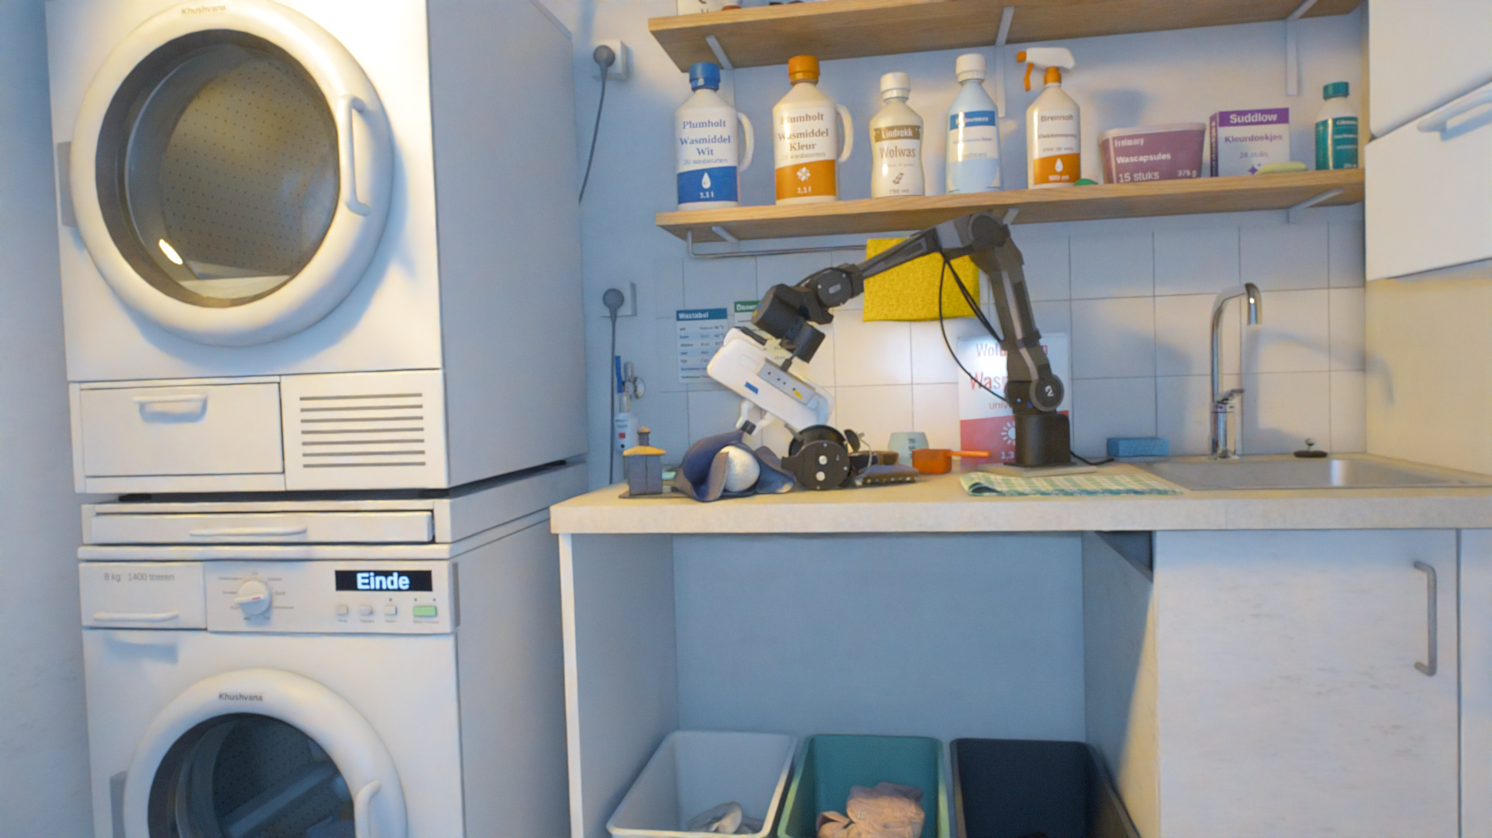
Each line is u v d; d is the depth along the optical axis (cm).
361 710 137.6
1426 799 122.3
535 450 165.8
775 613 195.3
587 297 199.1
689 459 139.0
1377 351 170.0
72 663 149.1
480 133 147.8
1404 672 122.1
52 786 145.1
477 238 145.8
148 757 138.3
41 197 145.9
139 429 141.6
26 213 143.4
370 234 131.3
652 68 194.8
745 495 140.6
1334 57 173.8
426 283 133.2
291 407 137.7
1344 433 175.5
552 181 177.1
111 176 137.9
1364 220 173.5
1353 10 173.0
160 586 141.8
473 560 141.6
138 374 141.4
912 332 187.7
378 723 137.3
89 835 151.3
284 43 130.5
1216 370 172.5
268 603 138.4
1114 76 180.2
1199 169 162.5
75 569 150.1
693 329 194.8
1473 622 120.6
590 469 200.6
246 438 138.8
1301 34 174.6
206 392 139.5
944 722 190.5
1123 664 148.6
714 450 143.6
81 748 150.3
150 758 138.3
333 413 136.6
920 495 135.6
